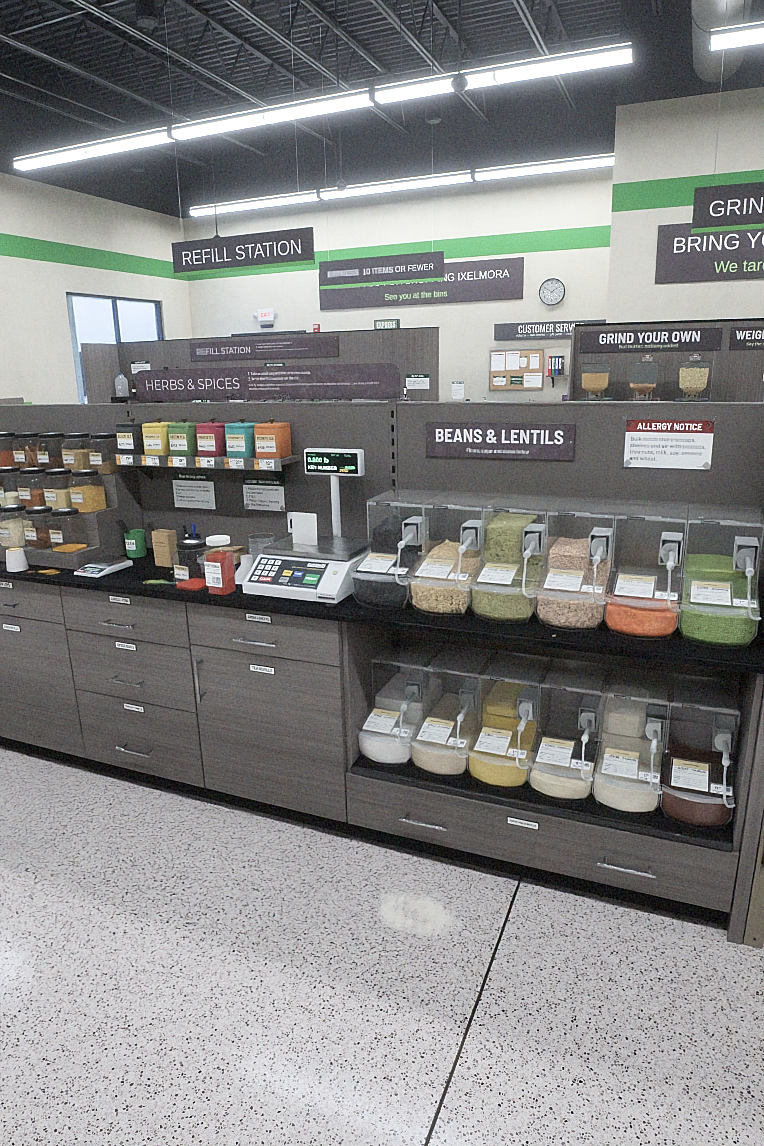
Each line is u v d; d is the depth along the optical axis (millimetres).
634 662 2494
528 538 2233
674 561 2021
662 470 2311
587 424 2365
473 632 2143
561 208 10806
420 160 11419
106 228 11661
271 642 2483
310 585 2396
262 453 2724
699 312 8111
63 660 2927
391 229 11890
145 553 3094
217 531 3067
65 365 11166
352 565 2439
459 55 5322
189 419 2975
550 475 2456
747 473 2215
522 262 11206
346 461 2600
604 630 2110
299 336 8133
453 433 2542
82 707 2956
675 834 2090
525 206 10996
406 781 2413
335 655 2393
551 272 11101
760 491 2213
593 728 2315
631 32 7646
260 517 2963
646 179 7968
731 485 2242
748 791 2000
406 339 7659
